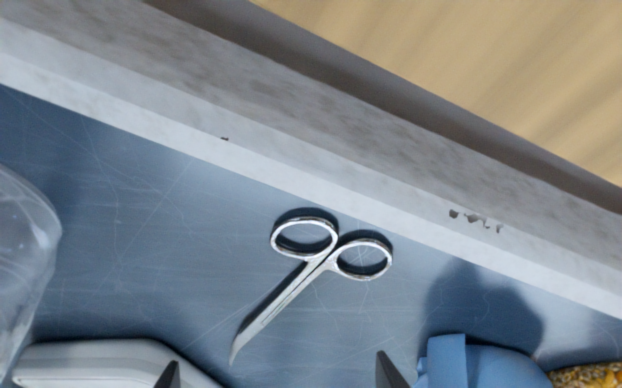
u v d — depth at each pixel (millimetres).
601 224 212
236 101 163
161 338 305
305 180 171
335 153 170
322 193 175
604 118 139
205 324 279
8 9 145
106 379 297
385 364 177
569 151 150
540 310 219
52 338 330
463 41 126
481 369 233
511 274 200
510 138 255
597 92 133
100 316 290
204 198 187
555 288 204
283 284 231
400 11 122
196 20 205
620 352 240
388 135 186
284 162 166
